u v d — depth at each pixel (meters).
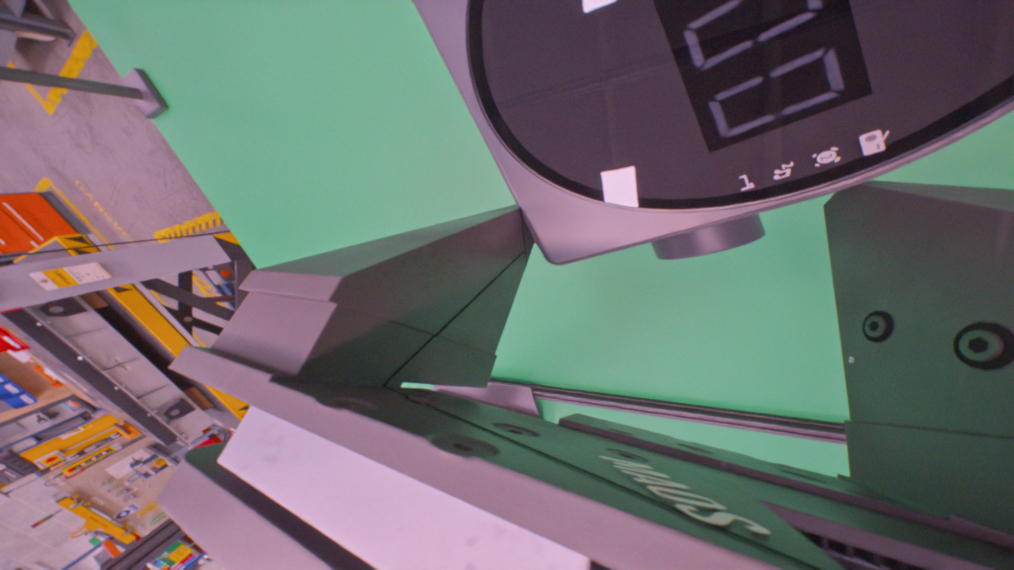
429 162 0.336
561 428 0.059
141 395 1.349
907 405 0.050
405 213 0.388
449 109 0.297
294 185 0.437
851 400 0.063
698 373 0.350
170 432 1.429
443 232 0.072
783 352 0.301
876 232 0.063
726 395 0.352
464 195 0.342
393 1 0.266
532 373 0.460
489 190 0.327
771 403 0.336
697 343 0.331
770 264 0.265
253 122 0.403
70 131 1.970
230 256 1.406
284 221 0.491
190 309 2.111
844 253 0.073
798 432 0.324
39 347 1.197
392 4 0.268
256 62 0.352
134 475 3.215
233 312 1.699
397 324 0.058
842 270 0.072
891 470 0.052
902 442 0.050
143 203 2.118
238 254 1.434
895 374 0.053
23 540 4.266
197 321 2.110
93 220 2.627
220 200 0.527
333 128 0.360
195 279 2.476
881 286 0.060
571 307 0.368
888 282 0.058
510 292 0.103
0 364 2.760
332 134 0.365
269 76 0.355
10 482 0.939
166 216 2.093
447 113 0.300
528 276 0.368
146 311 1.301
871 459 0.056
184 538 4.053
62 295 1.001
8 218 2.446
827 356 0.287
